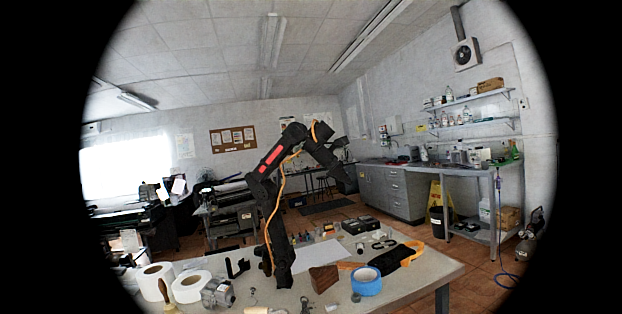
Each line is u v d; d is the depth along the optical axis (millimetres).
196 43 2299
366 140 4864
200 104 4804
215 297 650
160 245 2946
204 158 4910
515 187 1965
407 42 3126
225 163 5049
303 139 728
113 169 4216
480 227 2065
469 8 2086
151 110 4149
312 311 600
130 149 4342
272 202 721
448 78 2588
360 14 2276
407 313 1376
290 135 694
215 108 5009
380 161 3752
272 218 727
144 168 4443
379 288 644
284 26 2139
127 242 2124
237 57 2868
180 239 3564
